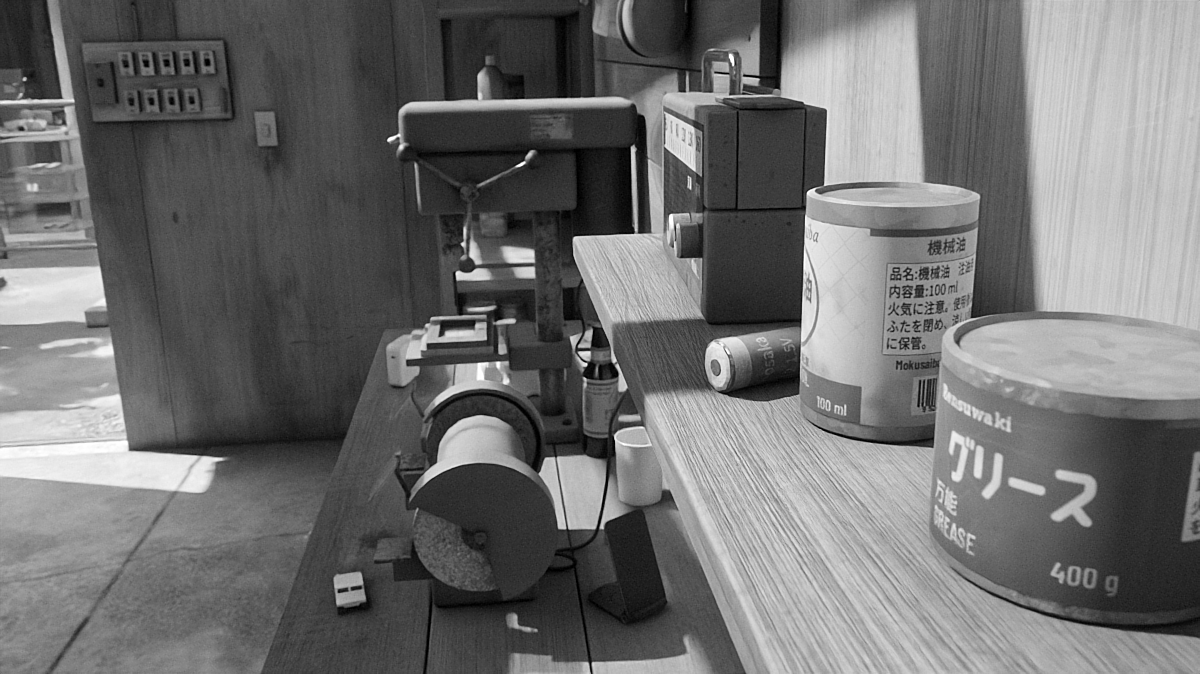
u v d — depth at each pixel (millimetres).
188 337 3698
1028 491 285
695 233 606
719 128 564
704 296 599
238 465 3635
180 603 2730
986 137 546
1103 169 443
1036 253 502
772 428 436
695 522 365
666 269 747
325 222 3645
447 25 3198
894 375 408
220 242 3621
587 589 1268
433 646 1154
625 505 1497
